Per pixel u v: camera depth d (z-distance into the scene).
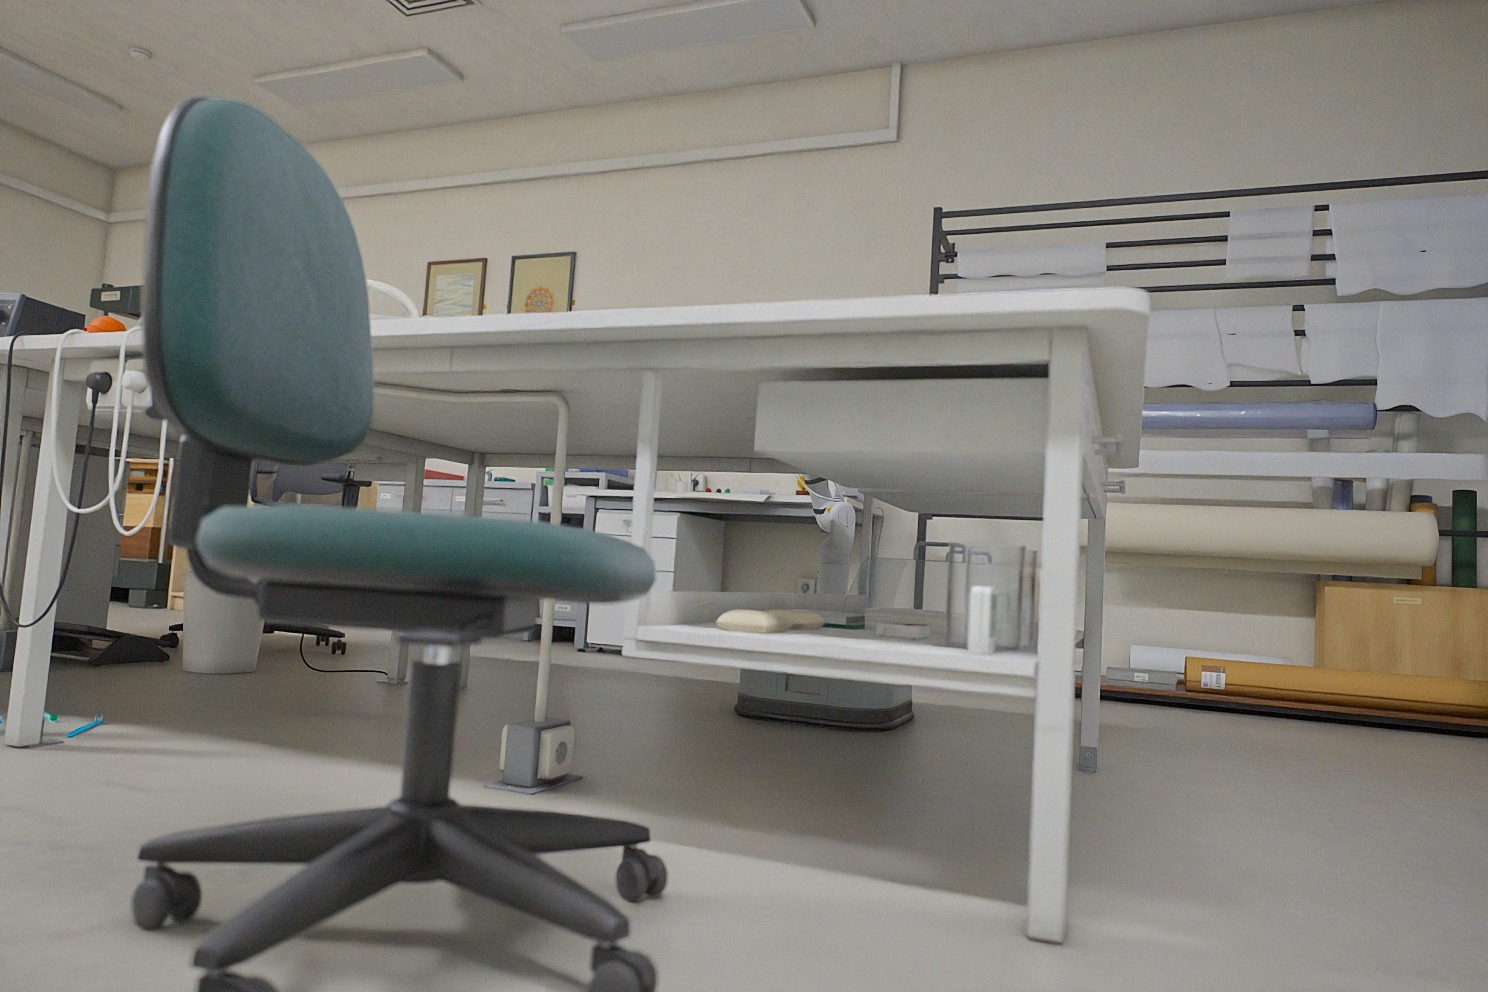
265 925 0.810
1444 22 4.056
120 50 5.255
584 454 2.878
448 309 5.764
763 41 4.761
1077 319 1.147
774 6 4.401
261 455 1.100
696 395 1.800
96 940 0.964
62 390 1.831
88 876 1.143
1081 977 1.031
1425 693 3.434
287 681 2.893
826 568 2.890
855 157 4.942
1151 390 4.328
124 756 1.775
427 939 1.020
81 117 6.134
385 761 1.874
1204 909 1.288
